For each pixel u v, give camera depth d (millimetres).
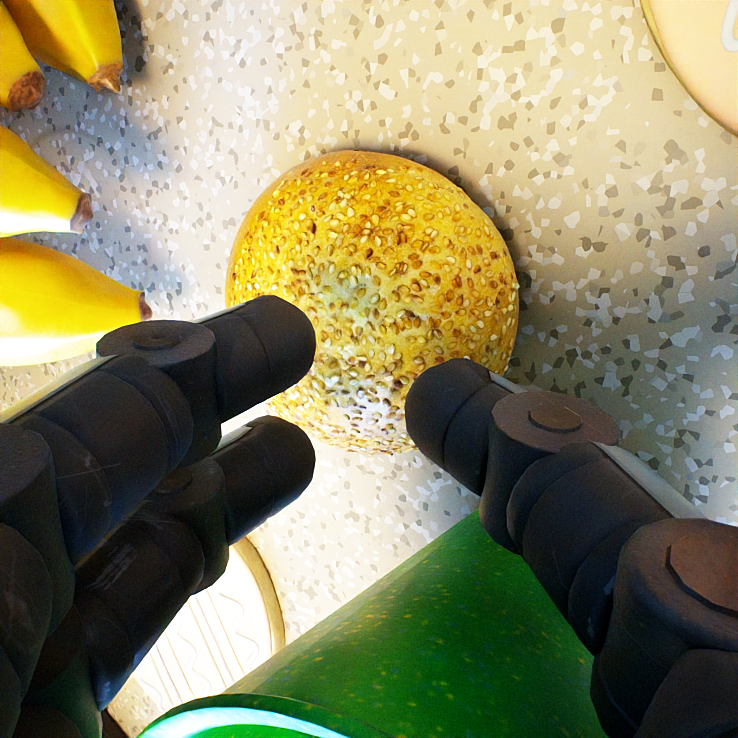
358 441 156
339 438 158
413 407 114
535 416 98
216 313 106
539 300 157
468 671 89
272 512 116
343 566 205
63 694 72
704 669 59
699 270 140
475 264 139
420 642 94
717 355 142
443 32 153
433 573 118
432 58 155
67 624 77
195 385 91
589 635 77
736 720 54
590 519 81
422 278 136
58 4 173
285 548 215
